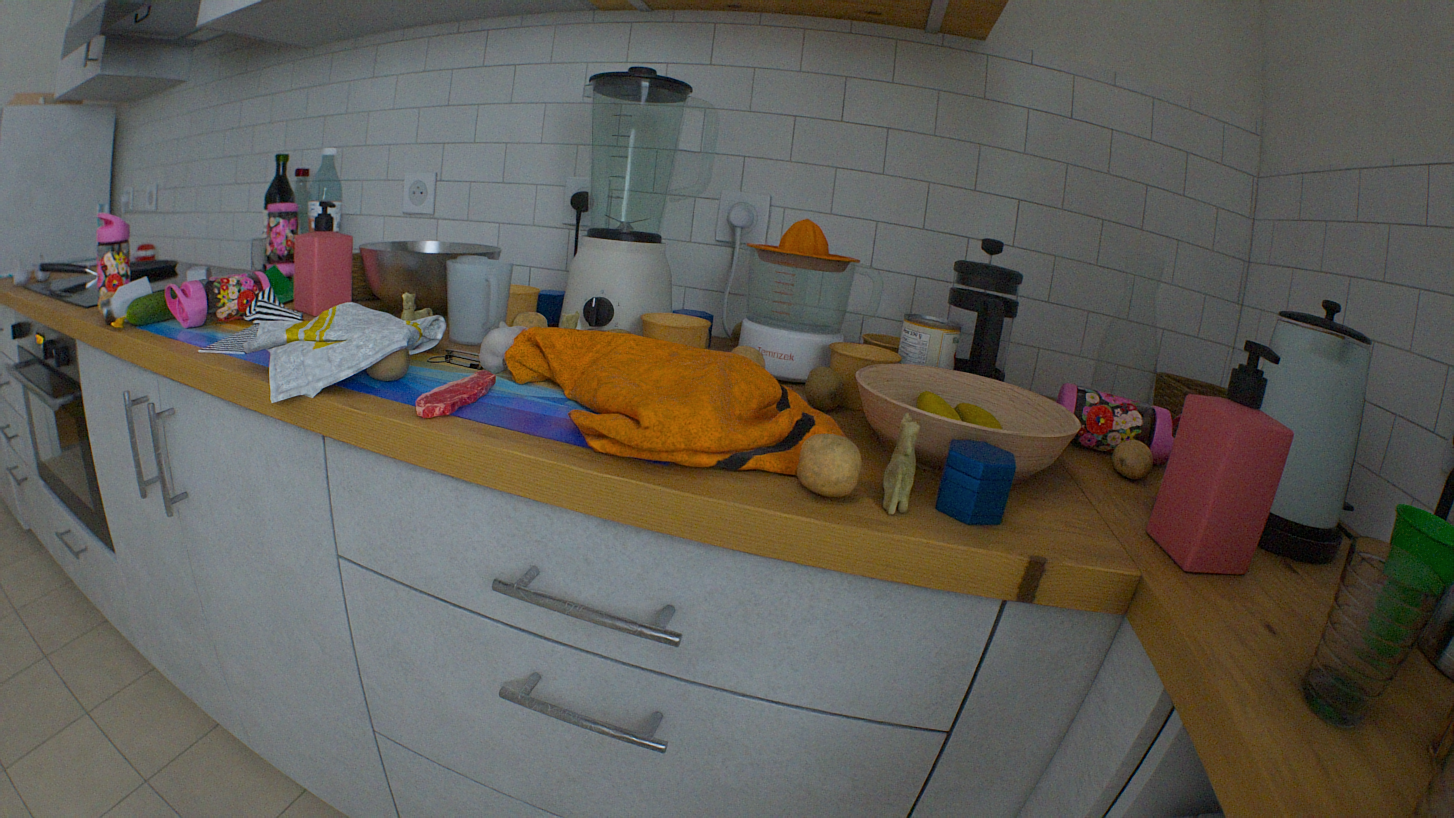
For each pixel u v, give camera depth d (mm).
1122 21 758
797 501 463
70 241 1331
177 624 832
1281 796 157
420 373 660
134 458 672
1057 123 830
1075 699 433
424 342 735
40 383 877
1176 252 816
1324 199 553
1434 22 249
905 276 955
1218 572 369
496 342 656
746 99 955
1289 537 391
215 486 672
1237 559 363
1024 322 918
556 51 1014
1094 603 392
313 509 612
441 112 1099
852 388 718
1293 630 285
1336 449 369
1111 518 473
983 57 838
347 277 926
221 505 677
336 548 619
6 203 1036
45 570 1162
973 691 456
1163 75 759
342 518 600
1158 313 847
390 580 601
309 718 742
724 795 550
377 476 569
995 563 407
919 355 731
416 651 616
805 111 936
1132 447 570
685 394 537
